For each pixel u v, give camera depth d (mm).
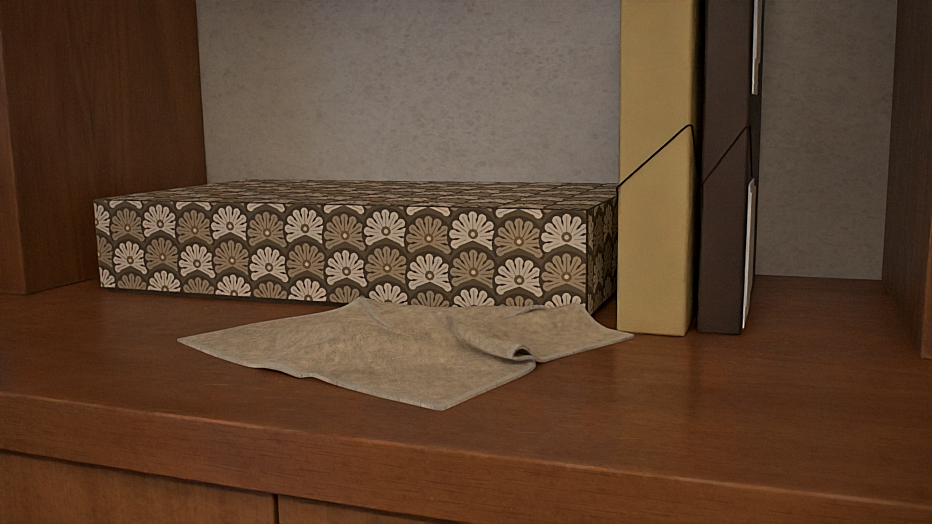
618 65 960
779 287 871
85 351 672
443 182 1026
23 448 574
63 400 555
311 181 1078
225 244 843
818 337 678
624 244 689
